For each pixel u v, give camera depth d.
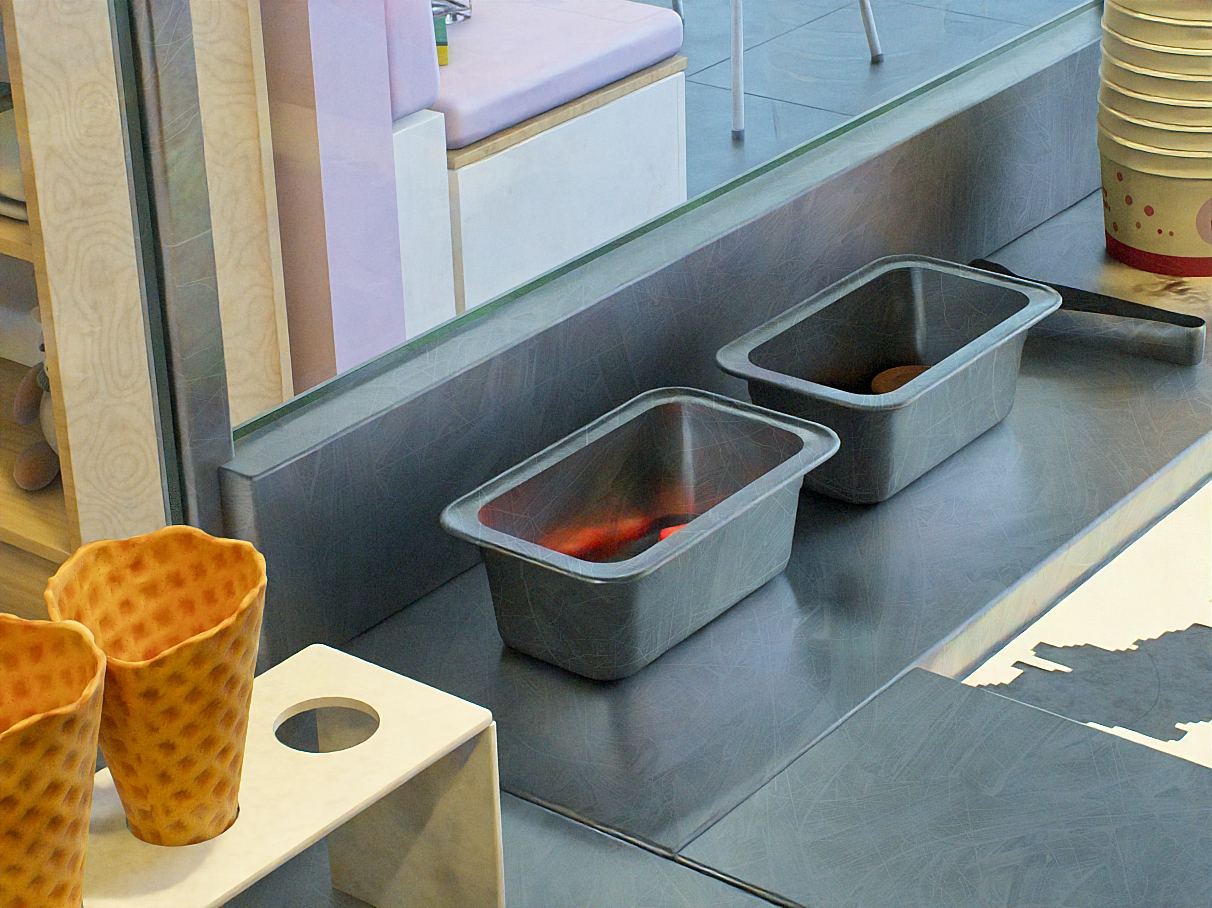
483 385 1.221
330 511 1.157
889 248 1.480
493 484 1.182
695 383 1.359
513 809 1.068
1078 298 1.476
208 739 0.846
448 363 1.212
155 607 0.878
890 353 1.405
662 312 1.320
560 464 1.203
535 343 1.244
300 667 0.964
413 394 1.184
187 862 0.857
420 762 0.906
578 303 1.270
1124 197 1.535
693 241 1.337
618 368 1.302
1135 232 1.539
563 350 1.263
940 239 1.522
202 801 0.858
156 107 1.046
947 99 1.520
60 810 0.795
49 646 0.824
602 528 1.235
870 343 1.389
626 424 1.236
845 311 1.366
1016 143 1.565
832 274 1.438
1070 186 1.634
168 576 0.876
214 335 1.102
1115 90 1.513
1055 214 1.628
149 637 0.880
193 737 0.841
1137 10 1.481
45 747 0.777
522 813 1.065
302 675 0.959
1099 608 1.248
